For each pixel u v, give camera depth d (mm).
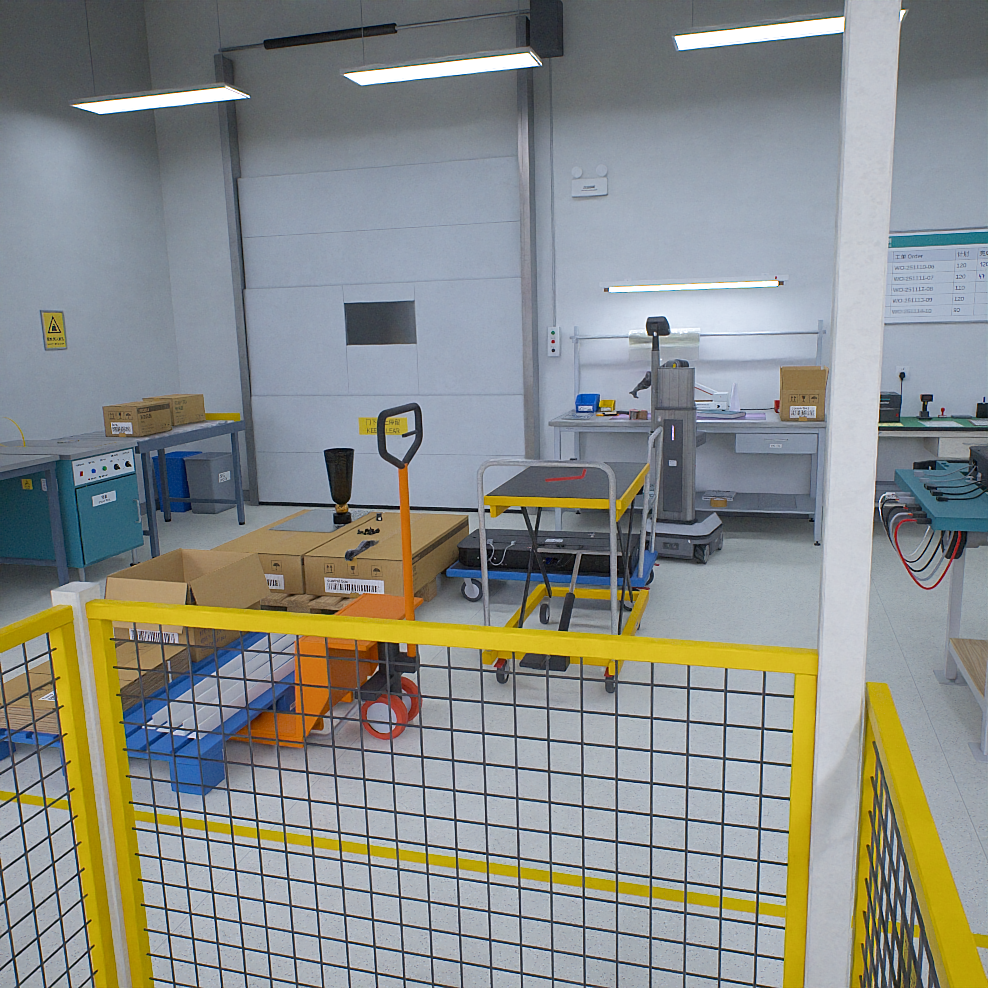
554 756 3105
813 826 1088
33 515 5286
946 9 5713
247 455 7547
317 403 7295
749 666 1084
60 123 6407
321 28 6858
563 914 2280
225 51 7000
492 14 6382
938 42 5759
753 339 6421
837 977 1116
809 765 1087
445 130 6745
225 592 3771
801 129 6075
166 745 2939
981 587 4837
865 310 961
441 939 2201
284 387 7400
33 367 6231
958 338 6054
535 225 6679
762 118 6129
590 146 6477
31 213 6177
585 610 4646
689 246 6420
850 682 1042
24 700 3099
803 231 6194
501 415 6881
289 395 7402
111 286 6954
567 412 6629
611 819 2705
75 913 2340
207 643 3718
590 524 6577
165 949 2194
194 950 1435
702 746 3146
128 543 5616
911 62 5822
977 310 5985
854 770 1060
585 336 6608
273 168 7185
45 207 6295
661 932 2203
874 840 1025
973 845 2522
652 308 6575
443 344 6948
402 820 2733
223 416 6875
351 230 7025
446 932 1297
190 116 7298
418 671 1224
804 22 4829
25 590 5302
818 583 4992
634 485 3755
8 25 5947
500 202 6660
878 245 946
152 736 3007
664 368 5323
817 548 5729
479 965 1293
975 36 5697
